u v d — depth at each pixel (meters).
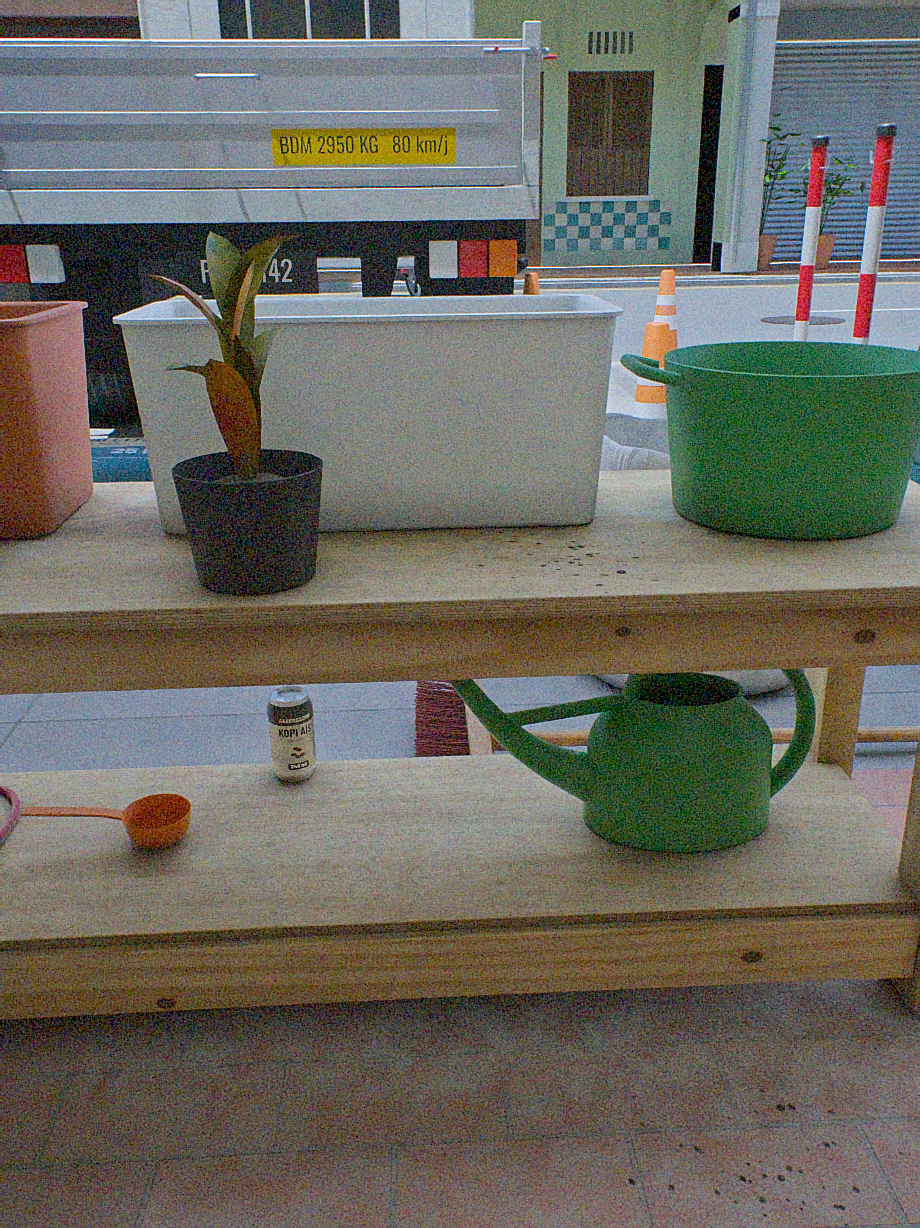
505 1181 0.872
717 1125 0.922
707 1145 0.903
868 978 1.036
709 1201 0.853
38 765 1.535
